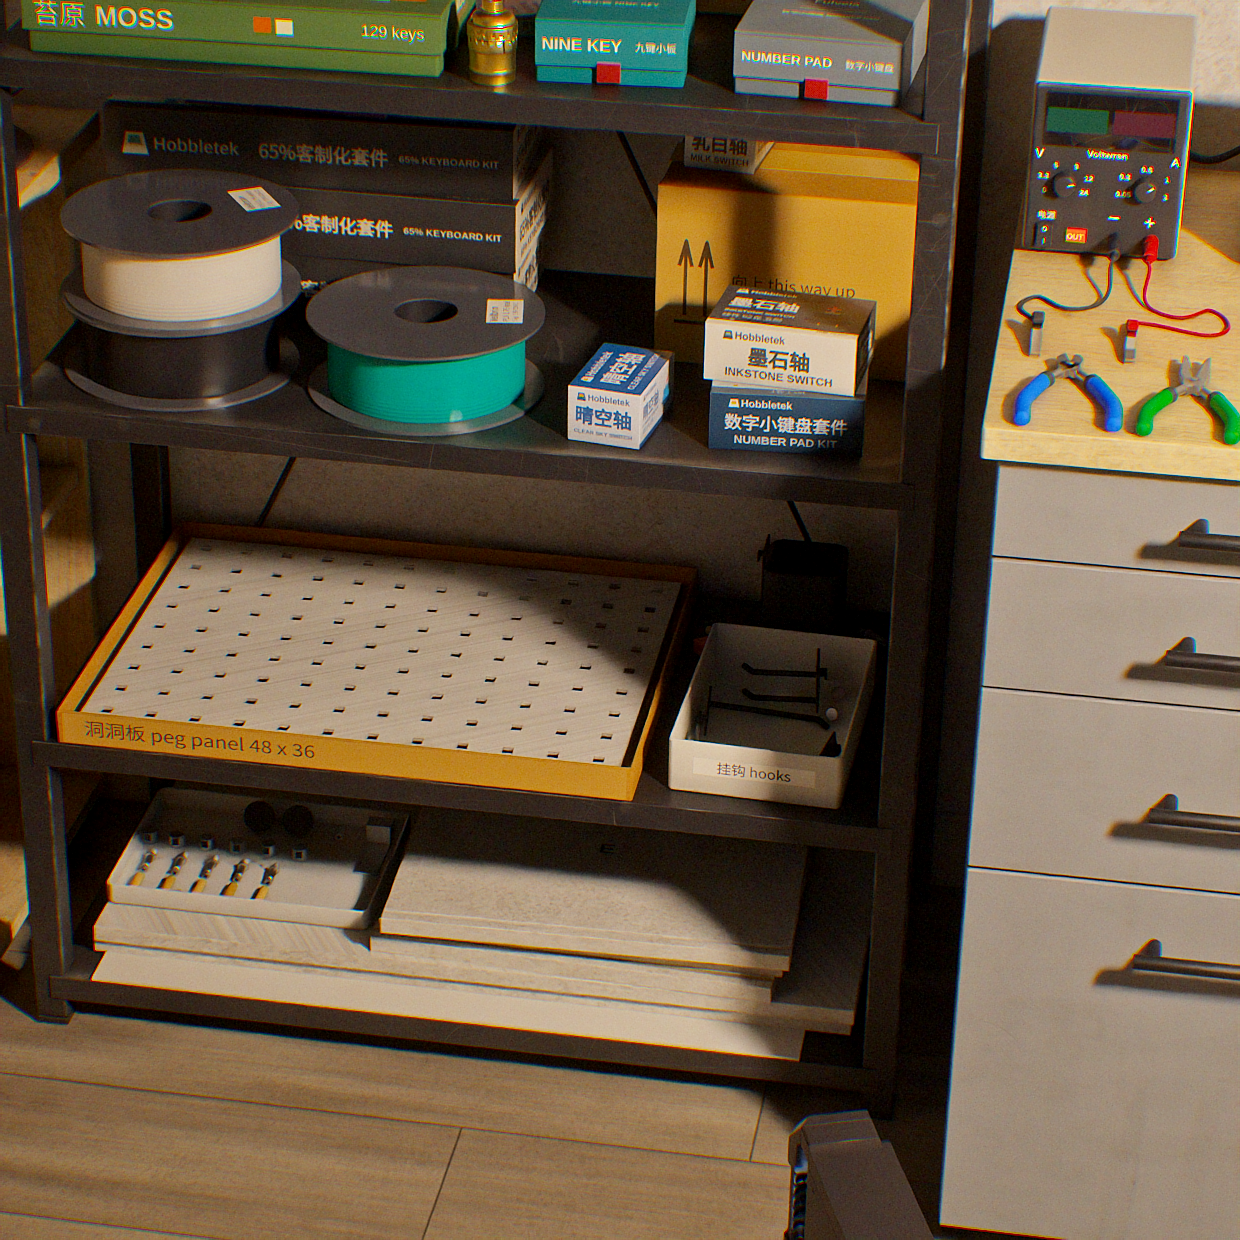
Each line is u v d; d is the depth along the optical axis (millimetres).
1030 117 2884
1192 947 2561
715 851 3041
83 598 3234
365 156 2815
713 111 2500
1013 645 2467
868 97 2508
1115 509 2401
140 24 2567
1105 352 2501
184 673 2948
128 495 3218
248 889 3054
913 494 2619
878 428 2711
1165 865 2531
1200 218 2757
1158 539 2406
